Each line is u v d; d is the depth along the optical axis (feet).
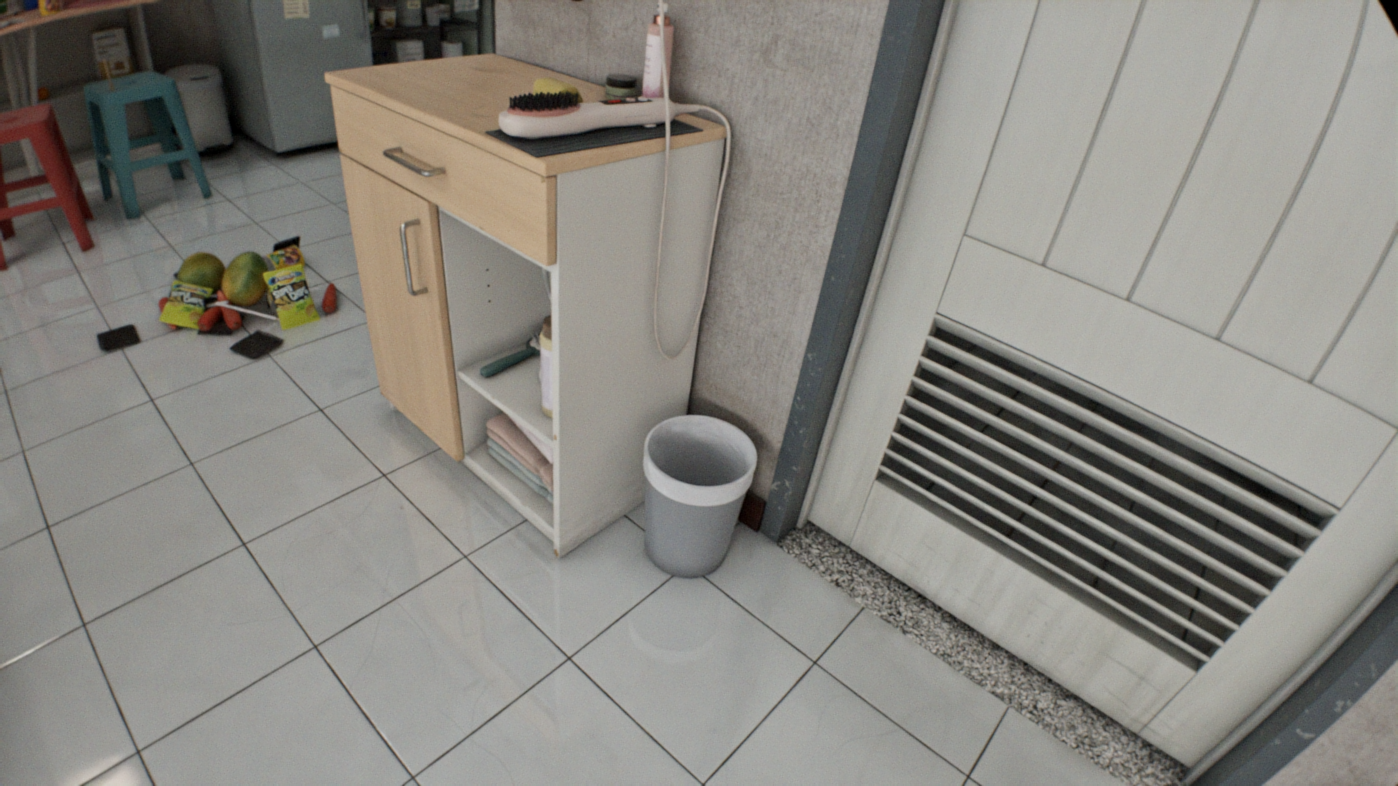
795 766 3.396
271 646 3.586
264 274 5.901
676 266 3.767
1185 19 2.322
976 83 2.941
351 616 3.809
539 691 3.585
